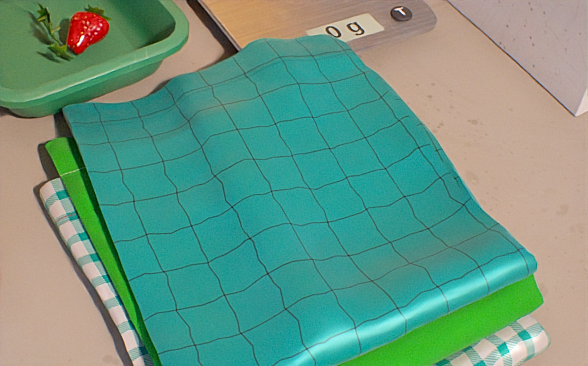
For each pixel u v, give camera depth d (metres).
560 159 0.596
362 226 0.513
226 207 0.511
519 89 0.644
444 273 0.464
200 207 0.516
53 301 0.494
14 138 0.581
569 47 0.605
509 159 0.593
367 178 0.539
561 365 0.480
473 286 0.461
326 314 0.445
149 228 0.501
